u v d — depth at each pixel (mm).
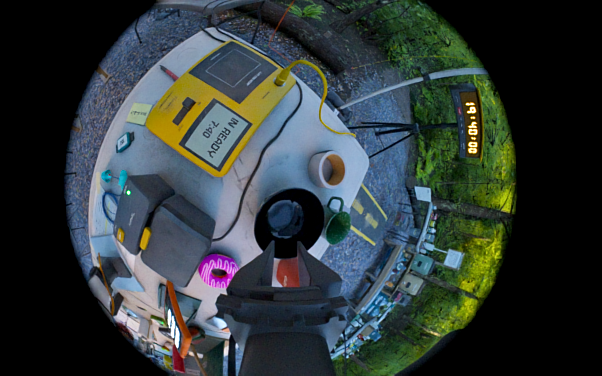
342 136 385
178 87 137
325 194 374
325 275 80
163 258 129
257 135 281
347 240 1555
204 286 246
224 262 241
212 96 168
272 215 295
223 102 178
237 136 195
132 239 100
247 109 196
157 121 132
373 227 1810
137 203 109
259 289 65
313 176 324
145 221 115
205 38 172
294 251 270
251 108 199
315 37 845
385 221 1994
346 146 395
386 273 1611
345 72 1343
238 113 191
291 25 754
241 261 288
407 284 1299
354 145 411
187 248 150
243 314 51
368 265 1990
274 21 733
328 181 369
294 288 67
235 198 274
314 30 791
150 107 157
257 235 236
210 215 253
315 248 381
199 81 152
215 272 260
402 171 2207
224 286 238
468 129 295
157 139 184
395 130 938
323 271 85
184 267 146
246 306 52
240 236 284
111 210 120
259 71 192
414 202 2443
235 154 198
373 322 1319
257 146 283
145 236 111
